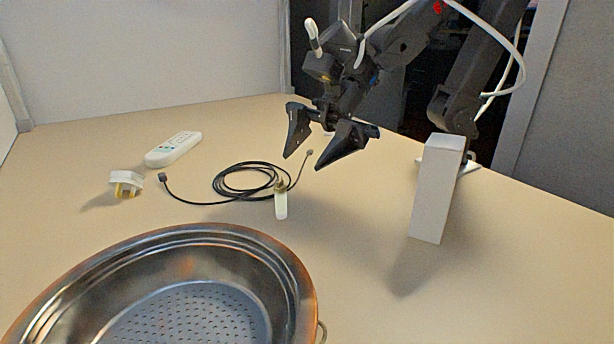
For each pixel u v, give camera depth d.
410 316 0.323
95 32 0.860
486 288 0.356
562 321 0.317
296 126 0.499
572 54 0.802
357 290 0.354
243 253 0.352
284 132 0.819
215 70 1.072
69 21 0.822
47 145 0.736
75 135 0.796
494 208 0.504
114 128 0.845
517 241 0.430
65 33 0.827
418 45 0.491
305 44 1.809
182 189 0.554
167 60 0.982
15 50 0.788
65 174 0.604
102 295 0.313
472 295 0.348
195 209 0.498
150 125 0.867
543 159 0.918
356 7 1.529
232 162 0.655
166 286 0.354
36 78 0.831
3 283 0.359
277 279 0.316
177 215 0.483
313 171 0.619
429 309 0.331
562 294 0.348
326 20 1.600
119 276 0.327
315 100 0.490
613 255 0.405
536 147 0.926
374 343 0.297
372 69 0.506
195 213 0.488
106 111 0.948
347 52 0.475
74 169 0.623
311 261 0.395
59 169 0.623
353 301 0.340
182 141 0.694
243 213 0.489
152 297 0.341
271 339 0.298
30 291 0.349
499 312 0.327
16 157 0.674
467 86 0.542
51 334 0.260
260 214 0.487
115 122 0.891
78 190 0.550
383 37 0.483
